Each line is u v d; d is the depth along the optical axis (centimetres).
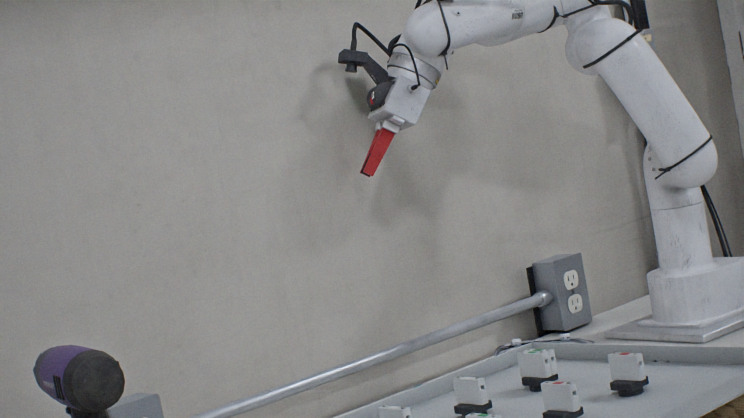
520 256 217.3
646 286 238.2
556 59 225.4
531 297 208.5
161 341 173.1
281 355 185.5
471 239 210.3
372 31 199.1
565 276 210.4
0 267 159.0
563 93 226.1
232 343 180.3
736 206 257.7
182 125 176.8
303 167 189.5
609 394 143.4
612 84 182.8
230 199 181.2
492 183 213.9
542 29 192.1
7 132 160.4
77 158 166.5
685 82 248.8
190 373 175.7
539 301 208.8
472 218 210.6
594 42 182.4
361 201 196.1
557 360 164.5
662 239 195.9
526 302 207.0
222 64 181.4
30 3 163.0
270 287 184.8
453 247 207.7
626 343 195.3
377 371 196.6
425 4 185.2
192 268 176.8
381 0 200.5
